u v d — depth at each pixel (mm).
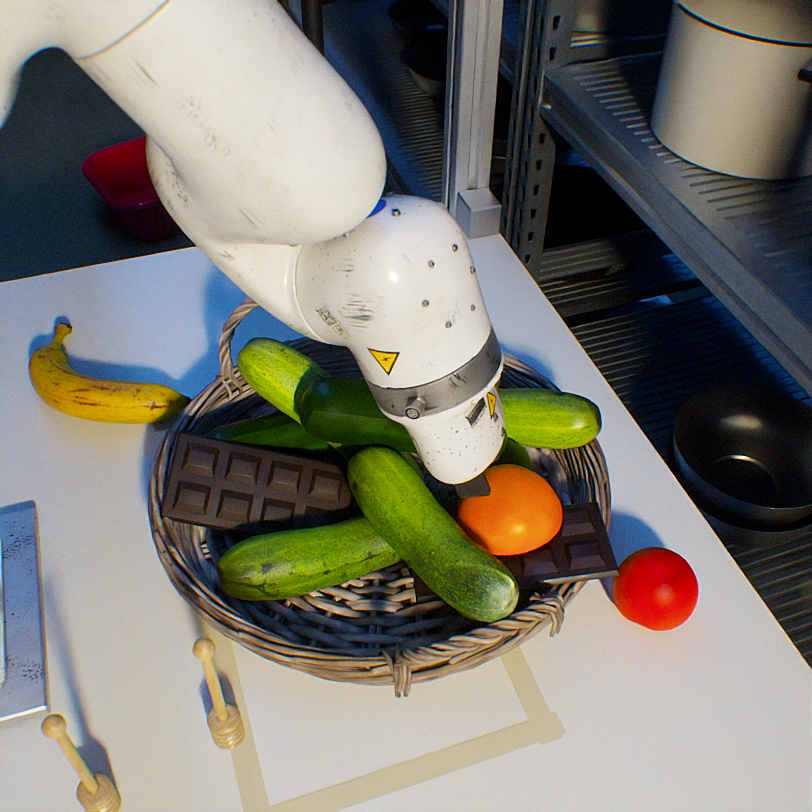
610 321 1250
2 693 568
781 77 723
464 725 567
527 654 604
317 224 398
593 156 885
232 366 722
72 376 741
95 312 858
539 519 577
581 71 947
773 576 947
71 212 2333
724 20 723
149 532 673
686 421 1000
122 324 845
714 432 1019
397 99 1720
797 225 742
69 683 585
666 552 606
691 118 785
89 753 551
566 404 659
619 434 750
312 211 391
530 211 1127
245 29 343
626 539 672
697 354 1199
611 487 708
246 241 428
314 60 375
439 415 484
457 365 471
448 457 503
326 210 392
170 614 623
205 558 646
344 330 471
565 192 1458
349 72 1800
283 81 360
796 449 994
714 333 1234
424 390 474
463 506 595
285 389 643
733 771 547
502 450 636
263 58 351
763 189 781
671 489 707
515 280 899
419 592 576
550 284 1307
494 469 605
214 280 895
